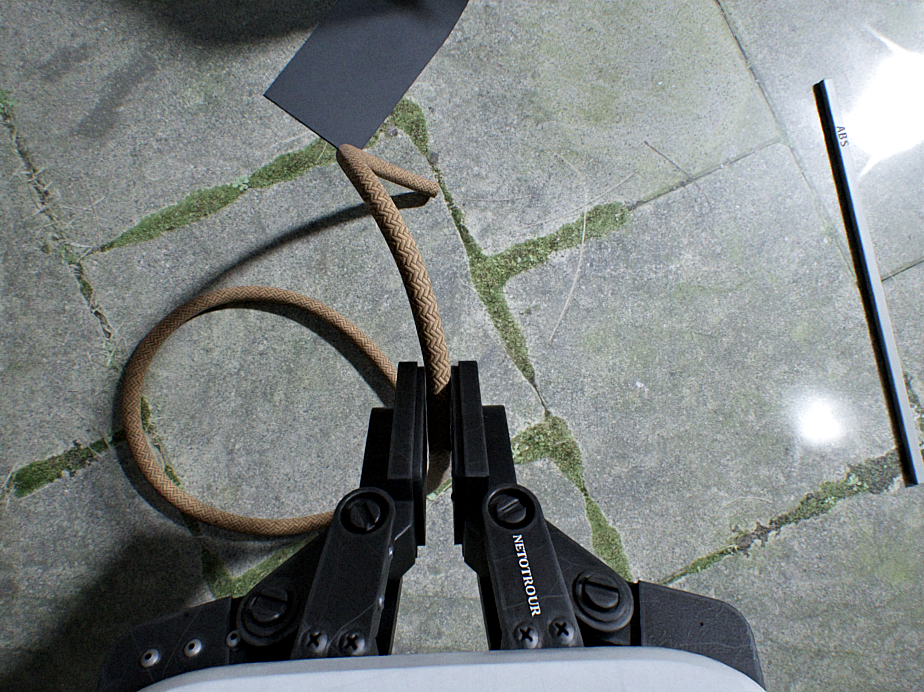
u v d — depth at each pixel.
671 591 0.089
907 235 0.231
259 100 0.218
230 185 0.215
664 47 0.229
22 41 0.214
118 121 0.214
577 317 0.220
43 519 0.204
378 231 0.218
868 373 0.226
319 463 0.211
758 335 0.224
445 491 0.213
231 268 0.213
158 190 0.213
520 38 0.226
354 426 0.212
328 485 0.211
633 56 0.228
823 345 0.226
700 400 0.221
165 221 0.213
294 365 0.213
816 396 0.224
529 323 0.219
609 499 0.217
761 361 0.224
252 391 0.211
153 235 0.212
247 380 0.211
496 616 0.099
